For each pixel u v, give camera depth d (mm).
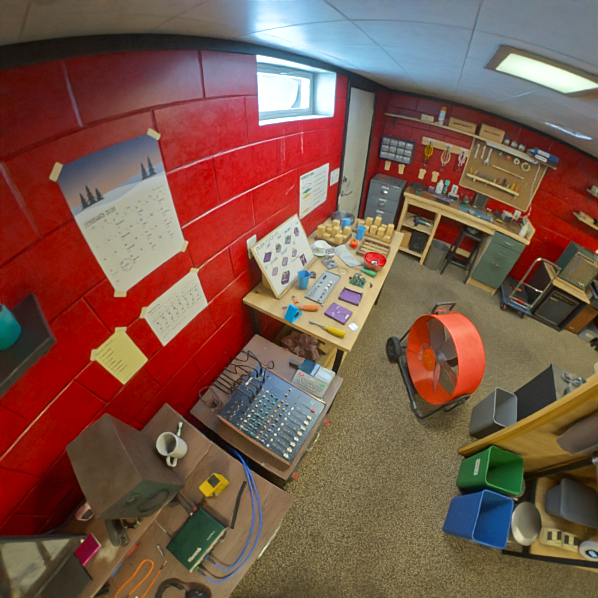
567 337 2091
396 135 2457
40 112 263
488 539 812
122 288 653
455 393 1258
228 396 1104
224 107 680
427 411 1667
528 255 2369
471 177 2264
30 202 330
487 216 2242
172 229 746
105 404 704
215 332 1215
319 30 464
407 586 823
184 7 259
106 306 620
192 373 1154
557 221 1899
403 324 2289
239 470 821
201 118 632
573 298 1897
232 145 804
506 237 2090
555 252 2102
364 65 955
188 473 676
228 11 312
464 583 764
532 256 2339
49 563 275
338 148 1612
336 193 1937
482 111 1735
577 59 184
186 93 538
